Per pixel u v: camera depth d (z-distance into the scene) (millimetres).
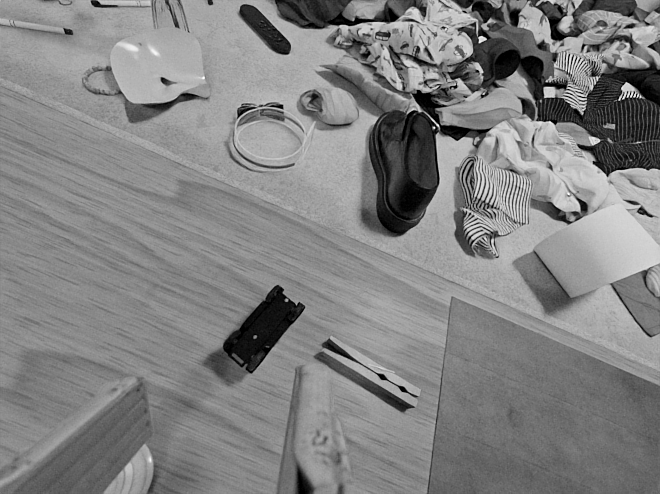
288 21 735
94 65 511
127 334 189
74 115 456
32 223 208
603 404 244
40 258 198
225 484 165
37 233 205
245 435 178
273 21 718
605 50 962
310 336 215
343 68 617
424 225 512
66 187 226
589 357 263
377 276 253
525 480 202
